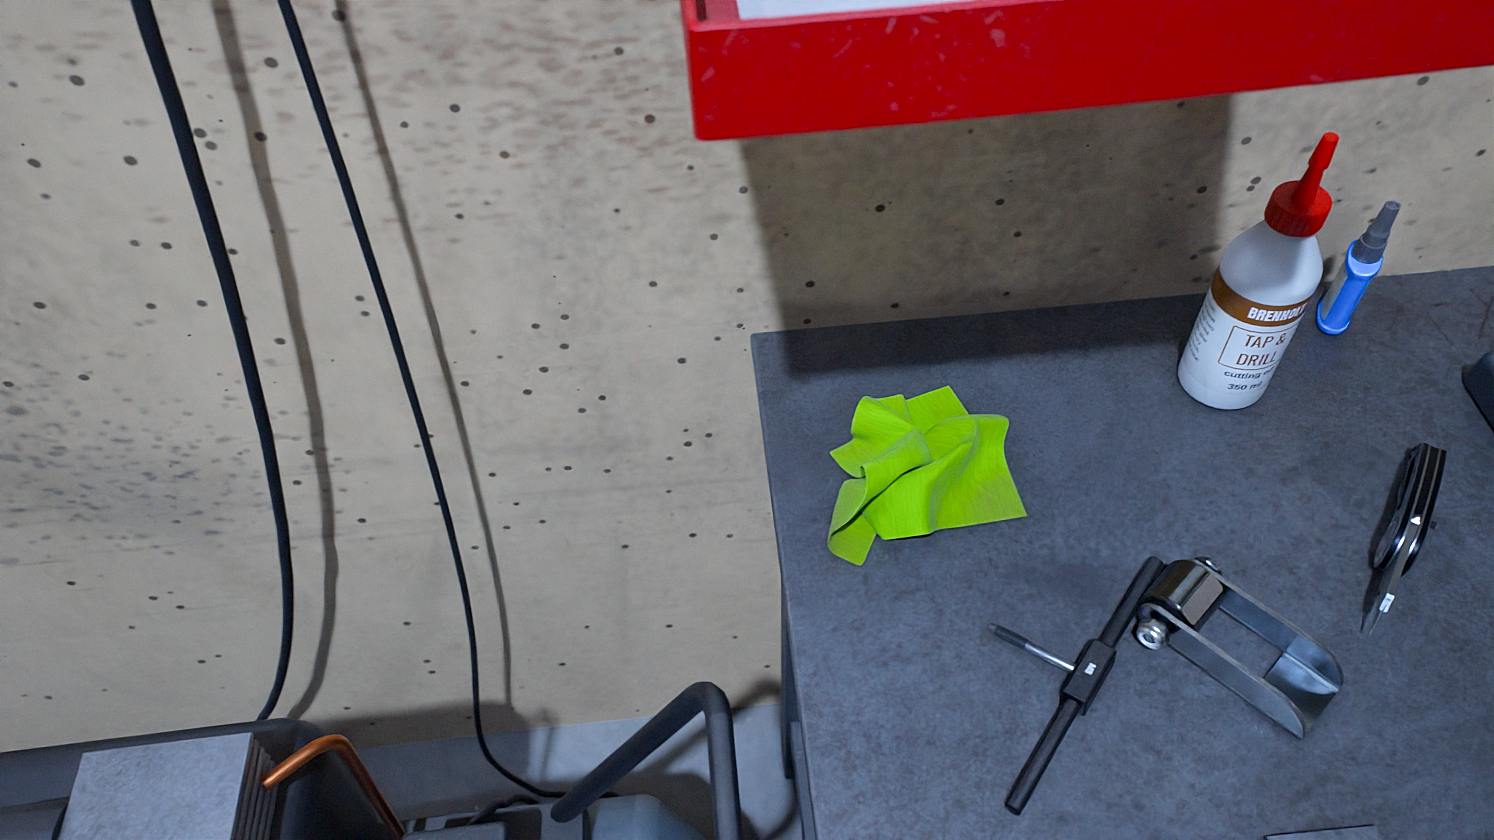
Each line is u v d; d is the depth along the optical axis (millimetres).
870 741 736
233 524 1128
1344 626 780
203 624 1253
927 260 949
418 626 1300
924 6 432
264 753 854
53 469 1045
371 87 784
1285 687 749
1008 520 833
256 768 806
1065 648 773
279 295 915
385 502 1125
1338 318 917
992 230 931
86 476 1056
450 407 1031
